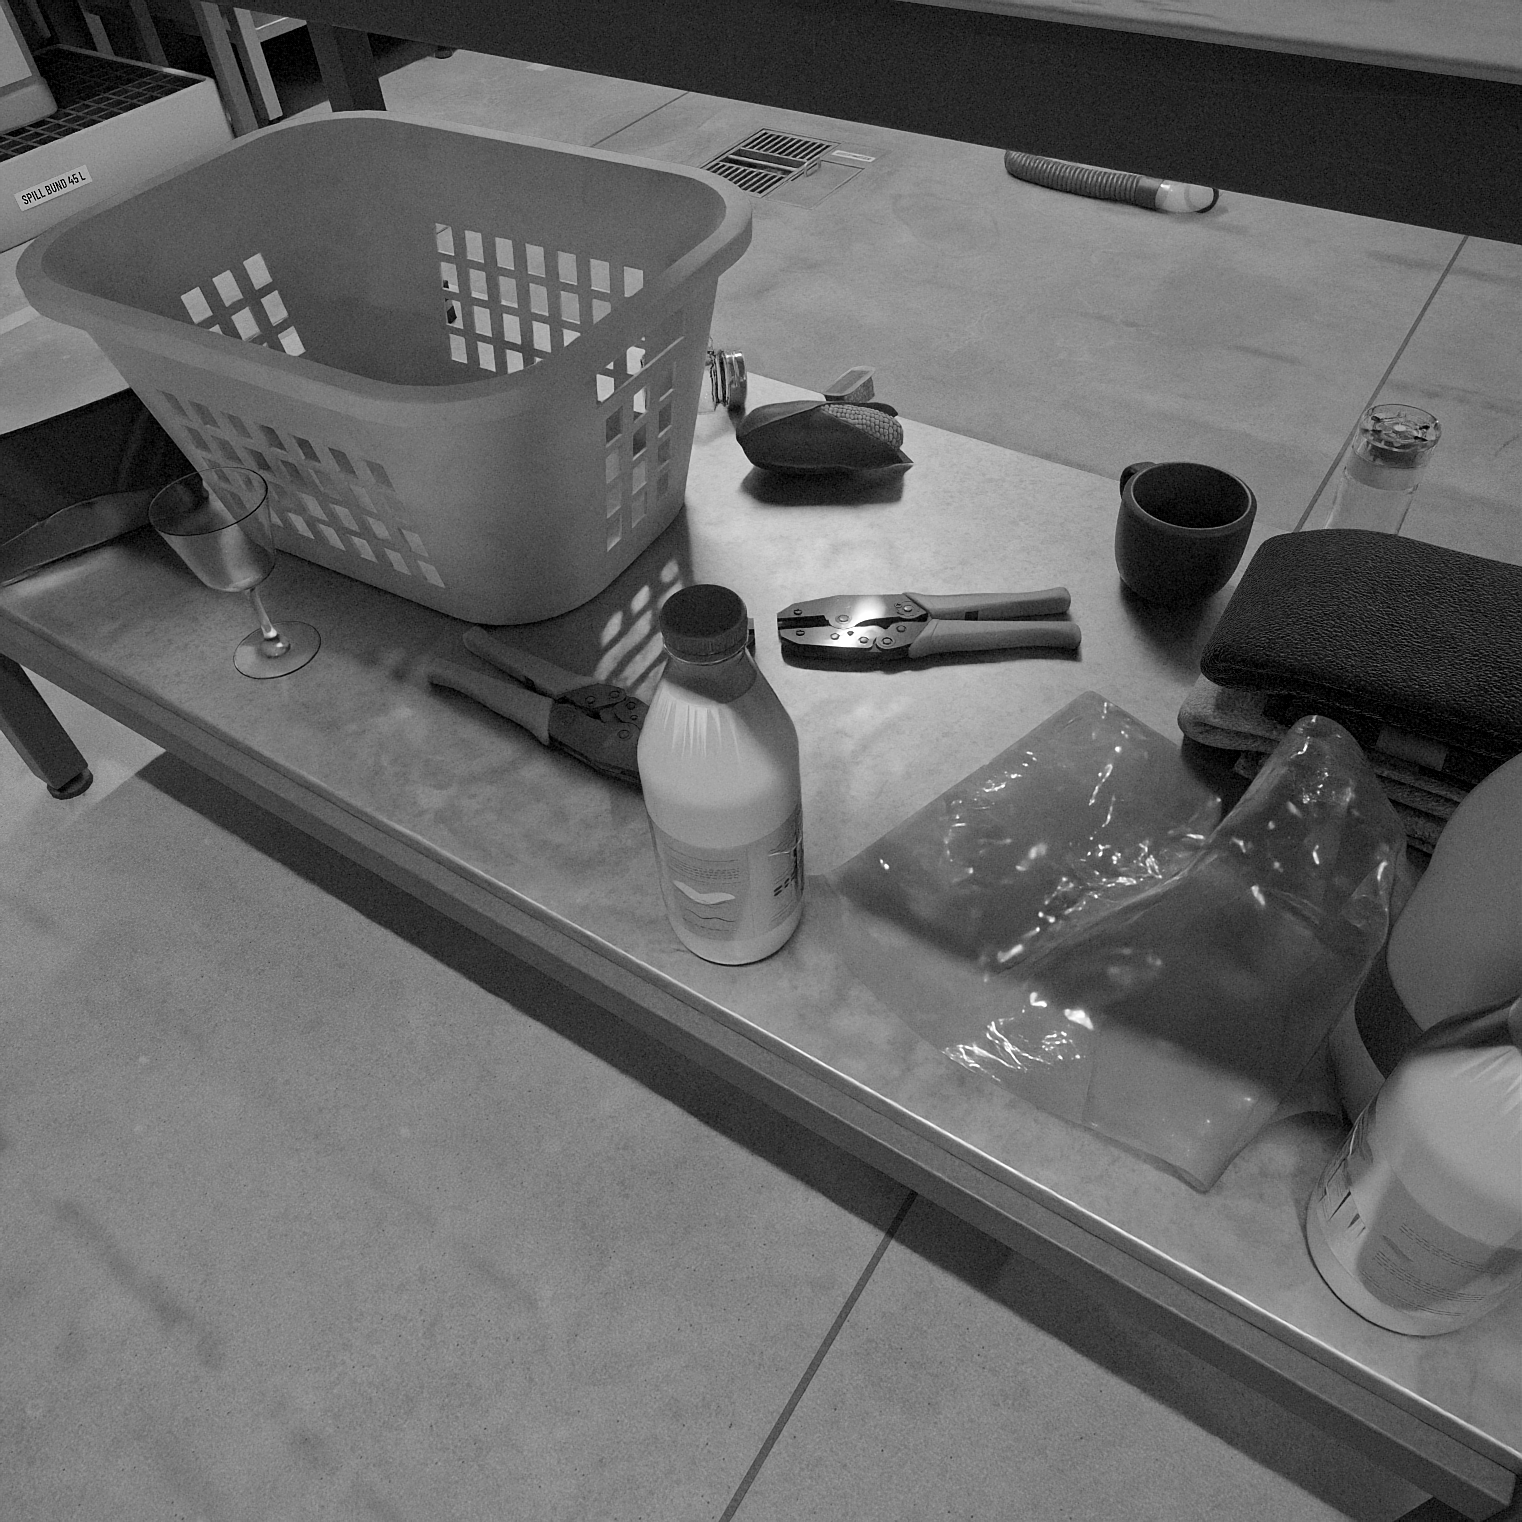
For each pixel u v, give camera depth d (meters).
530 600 0.895
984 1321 0.844
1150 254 1.935
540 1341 0.850
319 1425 0.820
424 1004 1.044
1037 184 2.141
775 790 0.597
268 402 0.806
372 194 1.060
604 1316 0.859
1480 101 0.208
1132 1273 0.590
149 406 0.911
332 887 1.137
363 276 1.096
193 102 2.346
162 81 2.384
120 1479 0.804
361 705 0.869
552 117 2.488
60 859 1.178
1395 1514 0.754
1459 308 1.769
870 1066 0.654
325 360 1.107
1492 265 1.853
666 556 0.971
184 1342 0.862
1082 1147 0.617
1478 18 0.173
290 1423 0.822
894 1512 0.768
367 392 0.710
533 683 0.862
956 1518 0.765
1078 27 0.236
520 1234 0.903
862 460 1.010
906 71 0.261
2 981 1.083
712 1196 0.915
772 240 2.040
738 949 0.681
